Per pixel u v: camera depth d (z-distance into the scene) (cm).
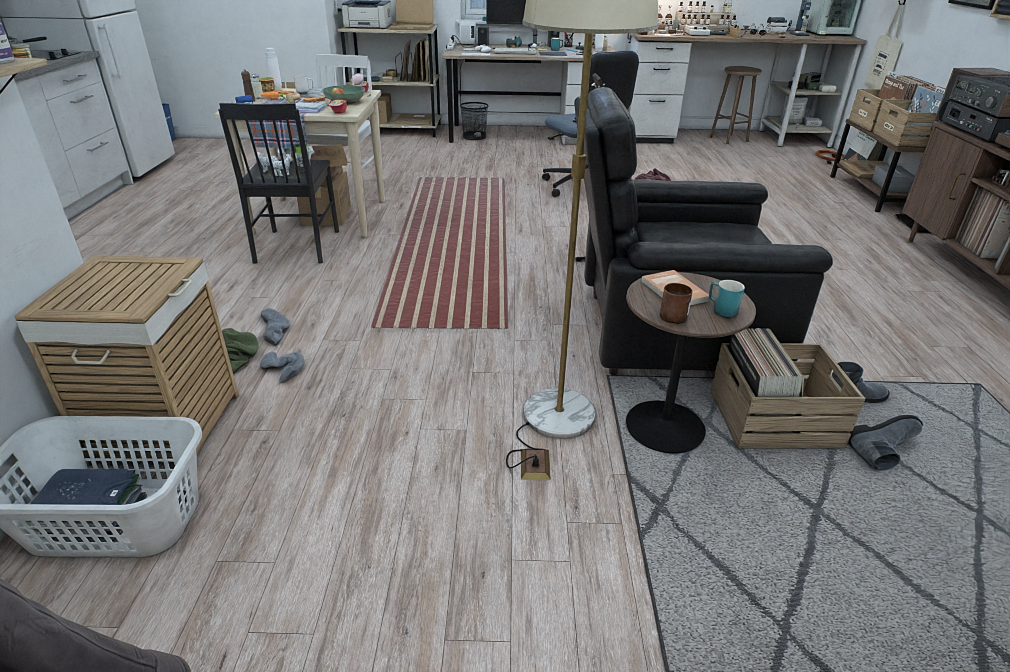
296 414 246.5
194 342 219.9
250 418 244.1
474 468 222.9
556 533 199.2
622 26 158.6
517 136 589.6
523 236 394.7
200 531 198.0
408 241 384.7
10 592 43.0
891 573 187.6
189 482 210.9
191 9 516.8
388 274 347.3
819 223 419.2
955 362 283.0
